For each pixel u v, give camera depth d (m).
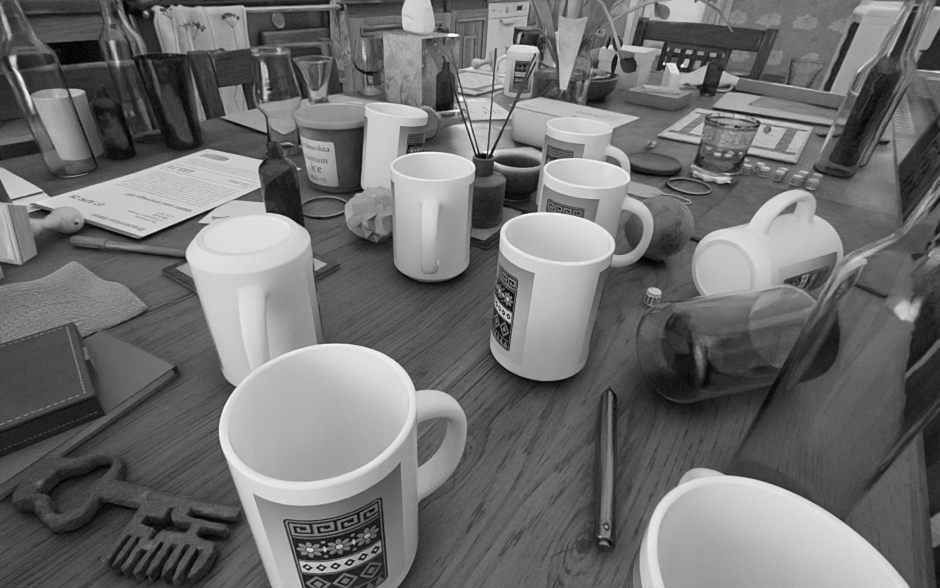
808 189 0.807
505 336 0.391
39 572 0.269
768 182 0.827
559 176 0.528
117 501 0.297
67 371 0.353
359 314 0.478
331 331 0.453
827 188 0.813
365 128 0.655
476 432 0.360
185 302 0.485
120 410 0.362
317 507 0.191
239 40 1.990
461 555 0.284
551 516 0.307
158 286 0.506
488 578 0.274
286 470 0.277
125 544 0.277
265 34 2.144
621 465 0.340
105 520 0.295
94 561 0.275
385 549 0.229
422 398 0.250
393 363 0.242
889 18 2.504
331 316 0.472
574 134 0.603
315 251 0.579
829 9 3.889
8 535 0.285
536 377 0.393
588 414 0.378
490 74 1.574
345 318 0.471
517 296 0.363
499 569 0.278
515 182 0.690
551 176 0.475
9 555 0.276
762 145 0.996
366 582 0.233
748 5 4.178
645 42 7.677
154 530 0.281
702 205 0.735
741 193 0.766
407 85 1.163
